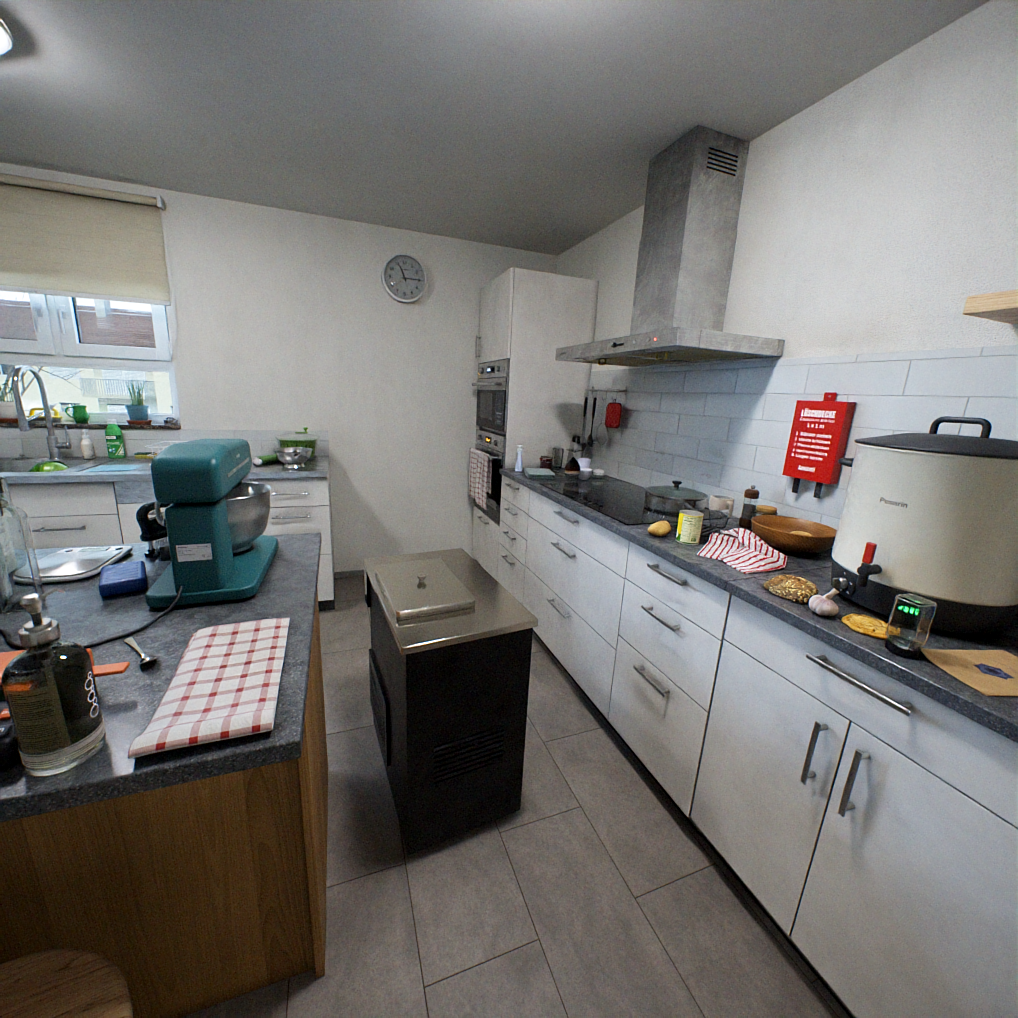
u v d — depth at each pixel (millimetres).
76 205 2276
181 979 927
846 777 924
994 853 710
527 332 2658
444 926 1141
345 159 2002
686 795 1368
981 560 863
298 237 2657
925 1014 804
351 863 1283
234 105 1643
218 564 904
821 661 935
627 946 1115
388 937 1111
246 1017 955
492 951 1093
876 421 1351
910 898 822
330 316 2817
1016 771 683
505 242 2999
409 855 1313
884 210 1314
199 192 2414
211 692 646
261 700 633
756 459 1749
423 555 1731
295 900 979
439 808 1288
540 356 2723
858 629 923
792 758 1037
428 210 2528
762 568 1250
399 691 1234
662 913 1191
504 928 1142
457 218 2625
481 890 1229
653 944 1121
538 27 1236
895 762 839
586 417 2936
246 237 2569
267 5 1200
